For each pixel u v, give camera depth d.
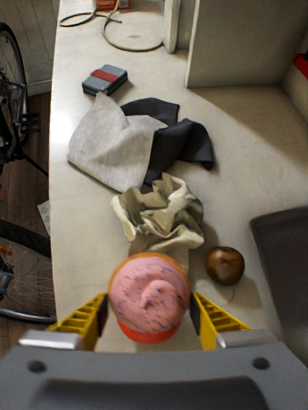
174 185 0.399
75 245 0.372
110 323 0.322
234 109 0.517
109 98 0.490
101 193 0.413
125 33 0.664
